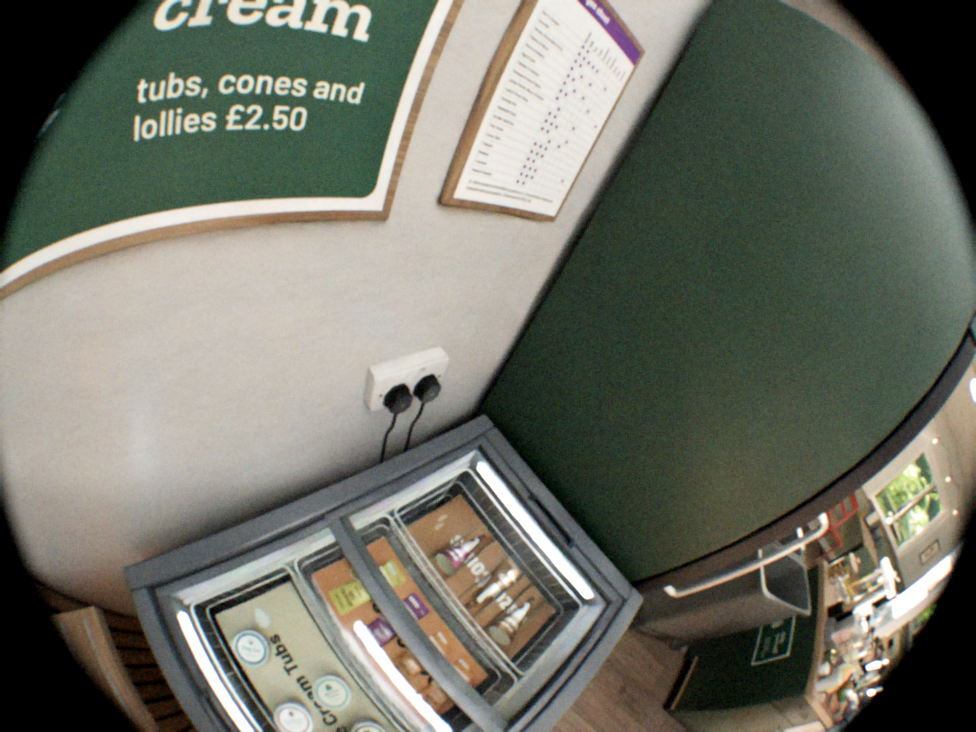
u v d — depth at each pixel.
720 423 0.425
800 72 0.169
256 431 0.381
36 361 0.082
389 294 0.386
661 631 1.067
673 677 1.037
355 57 0.151
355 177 0.233
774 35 0.161
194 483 0.343
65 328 0.106
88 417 0.158
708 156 0.332
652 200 0.417
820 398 0.298
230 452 0.367
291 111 0.155
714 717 0.622
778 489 0.360
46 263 0.064
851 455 0.262
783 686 0.455
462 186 0.316
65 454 0.136
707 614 0.855
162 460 0.273
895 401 0.200
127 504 0.248
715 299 0.392
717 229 0.361
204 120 0.115
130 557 0.290
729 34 0.213
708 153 0.330
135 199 0.111
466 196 0.330
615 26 0.223
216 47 0.082
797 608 0.617
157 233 0.141
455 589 0.649
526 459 0.774
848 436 0.266
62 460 0.132
